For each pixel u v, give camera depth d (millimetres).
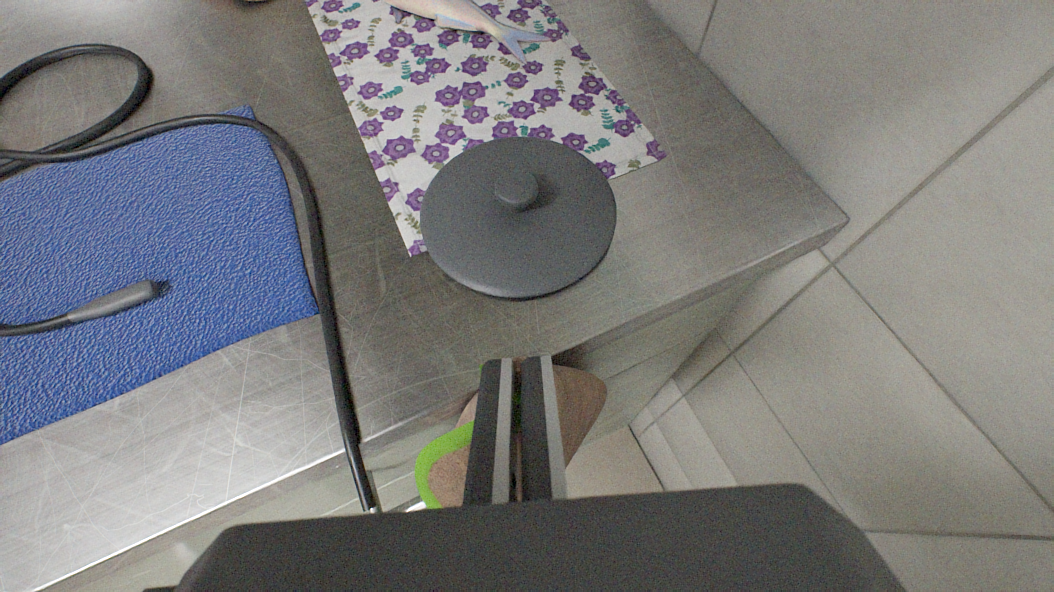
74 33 387
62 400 249
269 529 69
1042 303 230
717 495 70
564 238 283
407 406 246
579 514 69
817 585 59
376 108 345
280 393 250
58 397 249
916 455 339
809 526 65
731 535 65
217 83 360
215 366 258
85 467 235
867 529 426
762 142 327
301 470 233
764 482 570
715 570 61
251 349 262
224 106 349
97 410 247
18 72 359
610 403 586
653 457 988
